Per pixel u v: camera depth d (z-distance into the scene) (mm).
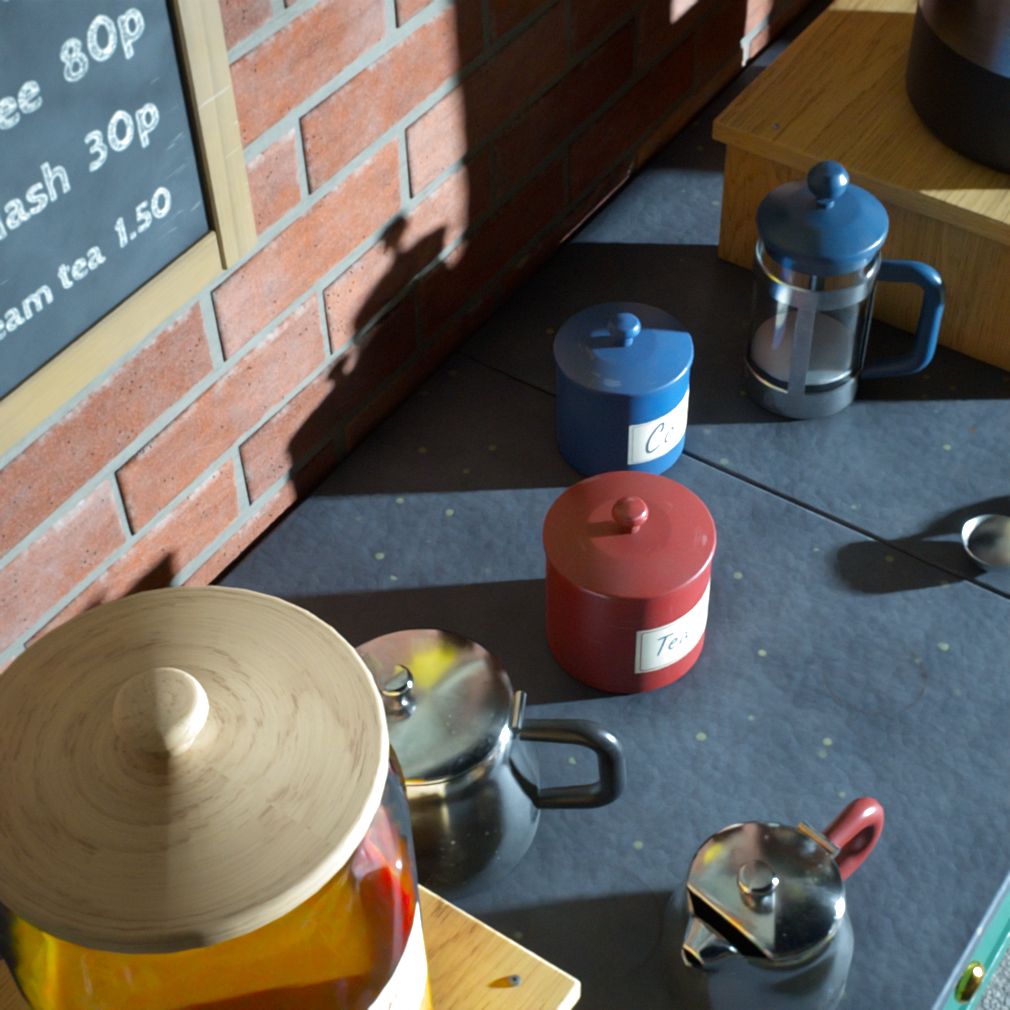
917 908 1143
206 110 1073
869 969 1115
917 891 1151
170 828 680
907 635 1294
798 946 1021
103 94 1001
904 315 1506
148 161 1057
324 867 672
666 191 1659
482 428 1452
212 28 1047
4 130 948
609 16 1513
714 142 1709
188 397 1231
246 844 676
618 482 1250
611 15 1515
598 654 1236
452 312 1496
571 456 1409
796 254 1324
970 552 1319
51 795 693
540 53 1438
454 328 1514
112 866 671
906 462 1413
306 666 734
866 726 1241
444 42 1314
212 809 686
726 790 1208
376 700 722
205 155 1092
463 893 1148
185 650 740
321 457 1415
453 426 1455
